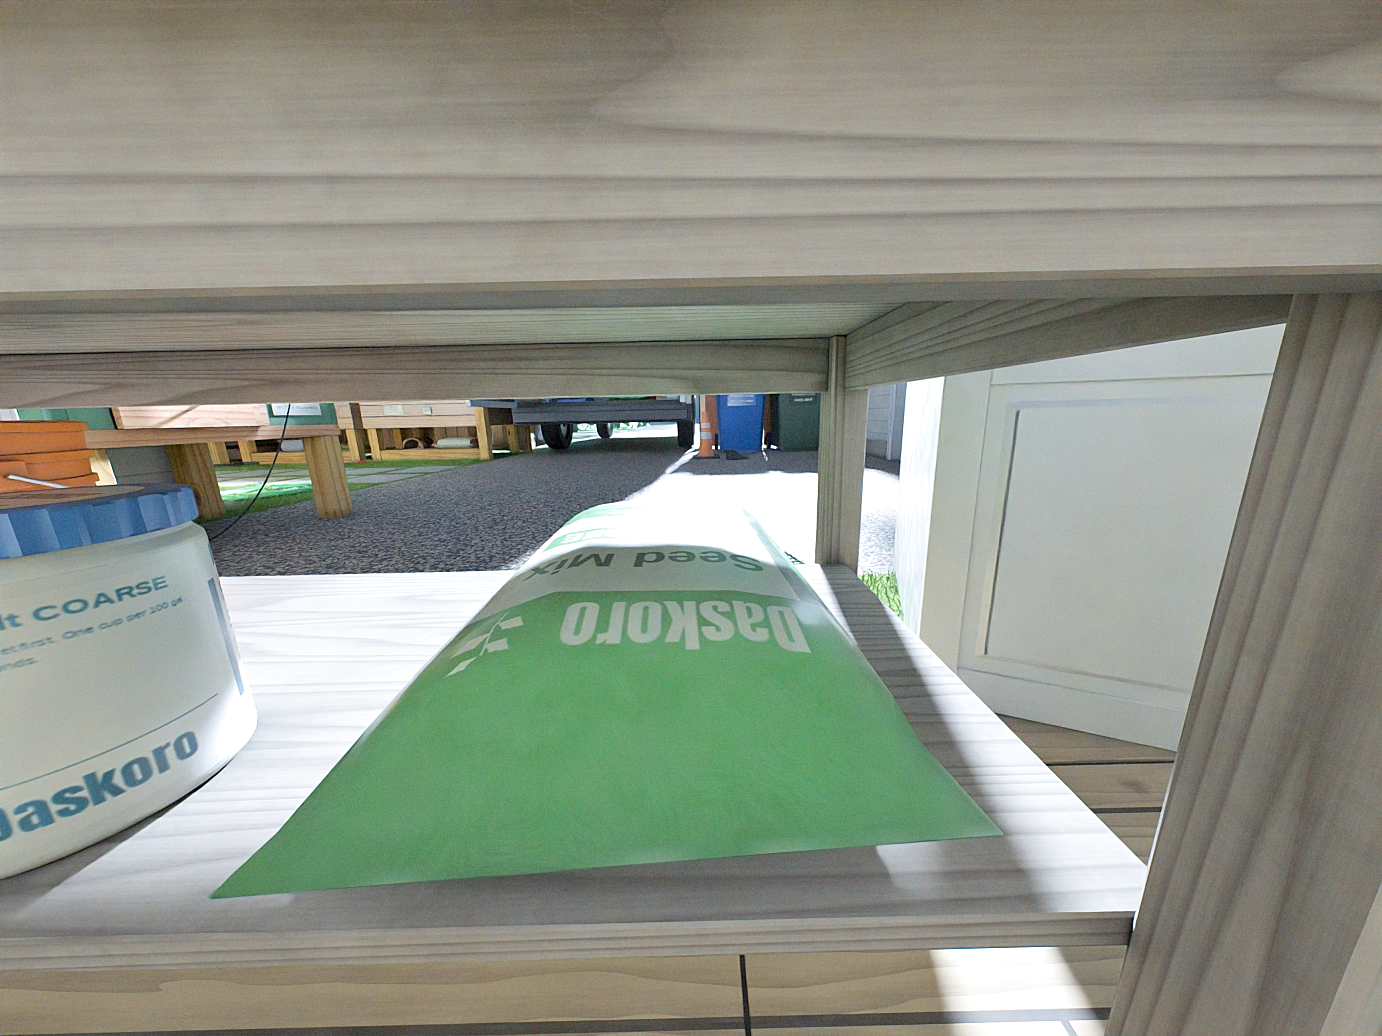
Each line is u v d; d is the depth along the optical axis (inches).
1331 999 4.84
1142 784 18.02
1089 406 18.38
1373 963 4.59
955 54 3.35
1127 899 7.44
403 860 6.30
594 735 7.68
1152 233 3.63
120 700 8.81
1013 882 7.75
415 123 3.42
